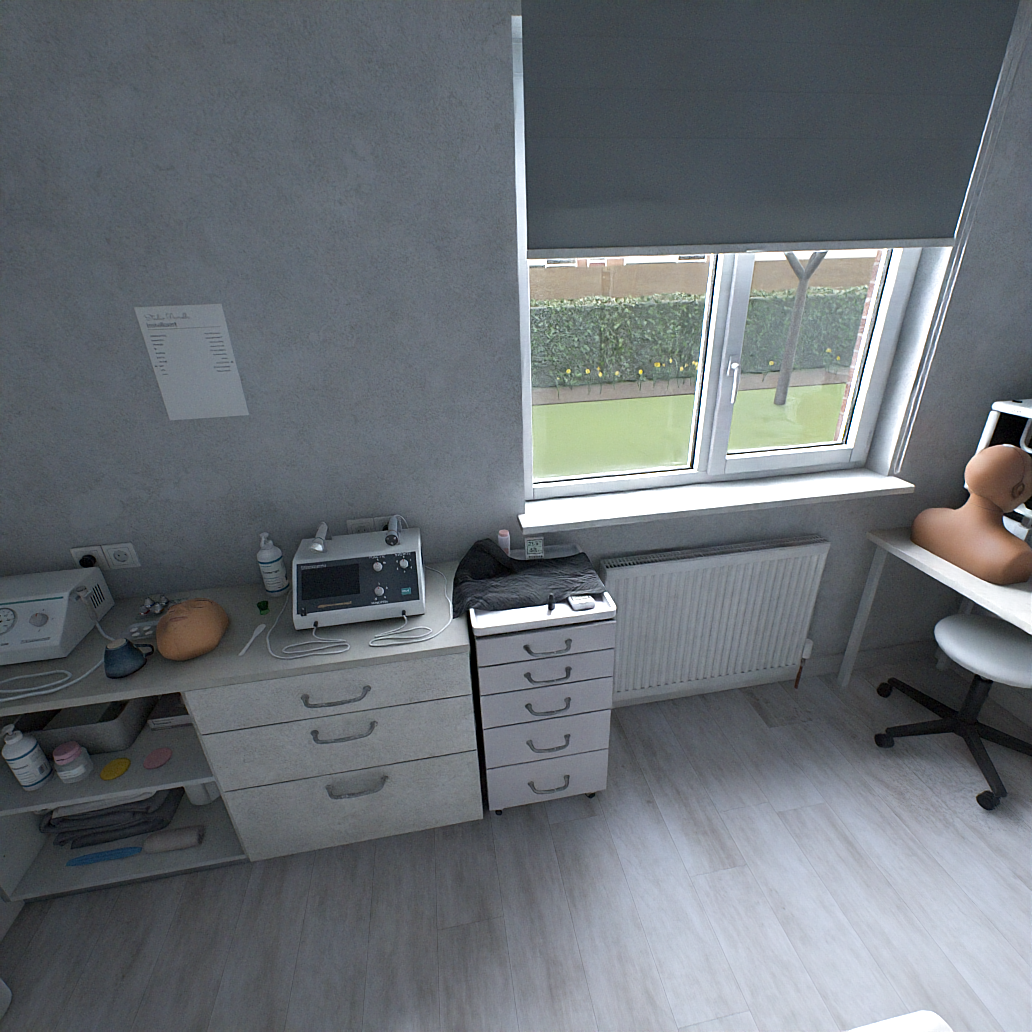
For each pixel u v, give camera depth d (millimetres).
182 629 1305
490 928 1478
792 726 2090
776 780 1874
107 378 1386
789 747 2000
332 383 1490
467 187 1351
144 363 1387
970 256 1667
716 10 1277
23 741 1405
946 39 1390
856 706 2174
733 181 1439
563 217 1402
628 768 1938
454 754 1549
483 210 1378
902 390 1867
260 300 1374
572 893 1555
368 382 1506
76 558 1558
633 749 2014
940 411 1891
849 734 2046
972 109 1471
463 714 1490
